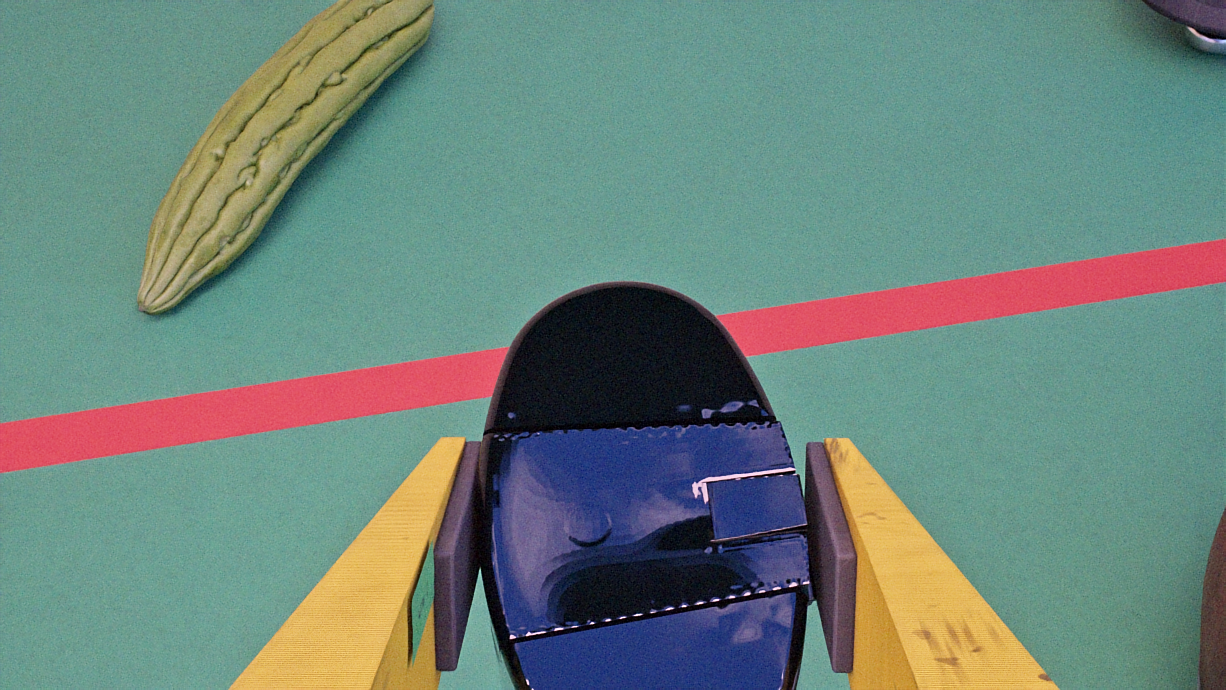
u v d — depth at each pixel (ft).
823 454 0.614
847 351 1.803
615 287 0.620
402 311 1.832
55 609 1.534
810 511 0.609
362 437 1.696
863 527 0.527
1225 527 1.314
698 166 2.029
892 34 2.245
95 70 2.142
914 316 1.845
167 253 1.792
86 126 2.058
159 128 2.058
